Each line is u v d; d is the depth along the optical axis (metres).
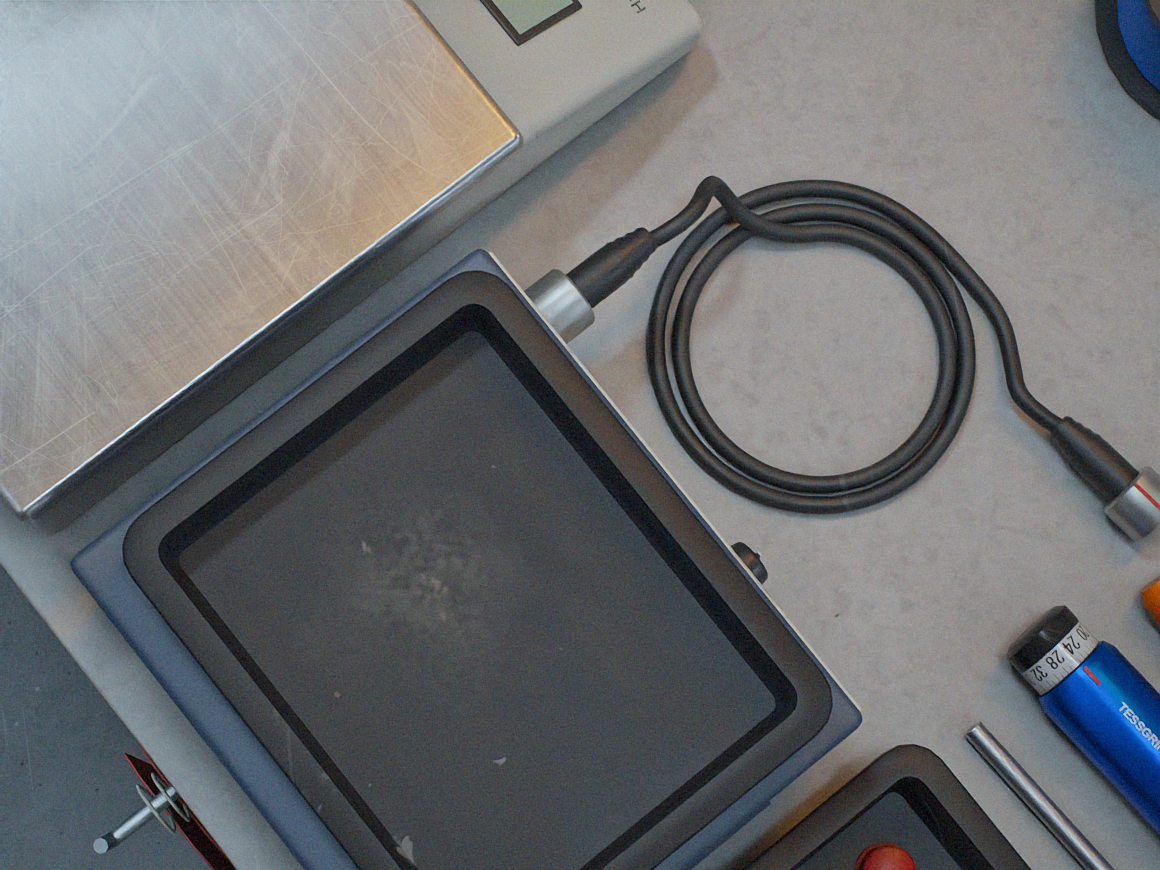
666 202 0.948
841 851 0.909
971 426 0.940
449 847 0.808
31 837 1.758
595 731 0.817
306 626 0.817
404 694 0.816
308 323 0.894
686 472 0.931
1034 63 0.964
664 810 0.811
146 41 0.860
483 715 0.816
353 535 0.823
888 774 0.882
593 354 0.937
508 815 0.811
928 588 0.929
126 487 0.920
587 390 0.813
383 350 0.812
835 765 0.917
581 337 0.938
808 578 0.927
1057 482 0.938
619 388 0.935
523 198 0.945
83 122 0.854
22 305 0.843
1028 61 0.964
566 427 0.830
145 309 0.845
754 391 0.938
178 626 0.794
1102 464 0.922
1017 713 0.923
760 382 0.938
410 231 0.858
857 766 0.917
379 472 0.827
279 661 0.815
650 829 0.792
